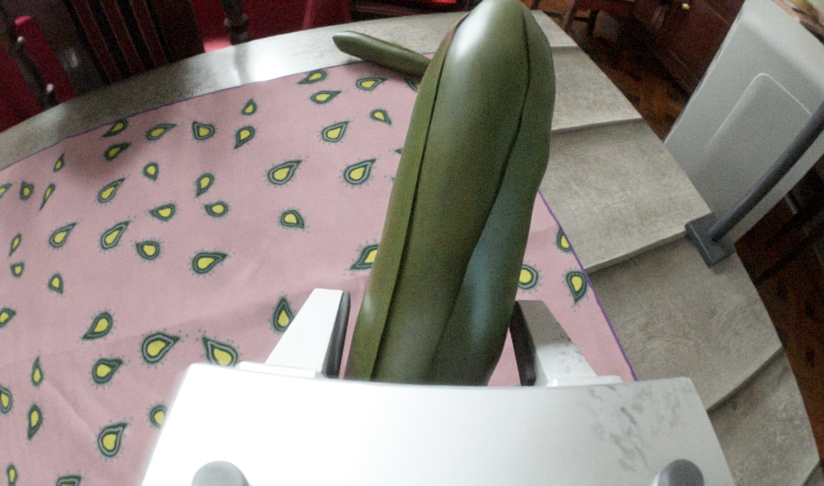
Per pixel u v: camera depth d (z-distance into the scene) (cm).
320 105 48.7
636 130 51.0
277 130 46.3
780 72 63.8
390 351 8.5
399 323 8.5
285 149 44.8
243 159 43.8
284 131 46.2
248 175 42.7
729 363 34.2
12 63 71.0
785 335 114.7
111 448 27.2
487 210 8.3
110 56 55.3
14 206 38.9
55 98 56.2
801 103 63.1
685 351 34.9
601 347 35.0
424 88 9.2
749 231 139.7
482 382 8.9
